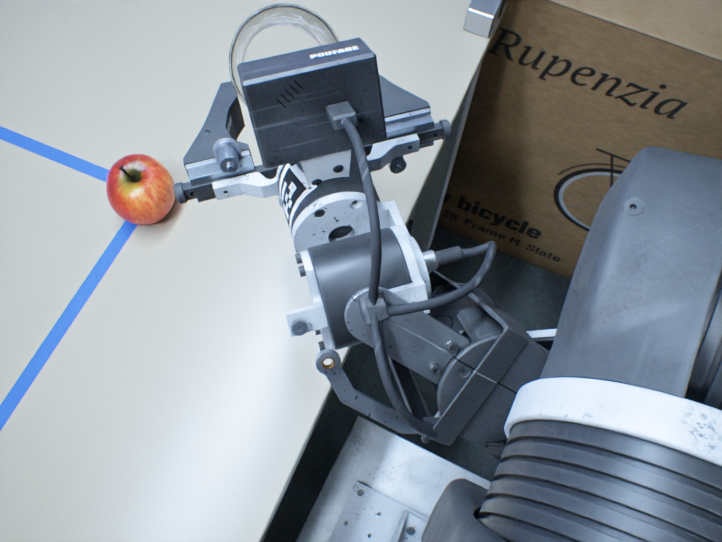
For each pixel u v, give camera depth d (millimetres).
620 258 176
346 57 292
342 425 1344
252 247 667
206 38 780
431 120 393
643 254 175
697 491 145
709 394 173
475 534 160
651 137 994
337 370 311
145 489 567
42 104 732
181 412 596
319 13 803
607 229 183
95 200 684
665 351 164
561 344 192
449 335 305
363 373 1391
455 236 1535
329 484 847
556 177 1183
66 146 710
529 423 184
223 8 801
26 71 751
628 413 157
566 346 188
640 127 986
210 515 560
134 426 589
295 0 811
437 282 376
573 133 1061
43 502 560
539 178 1208
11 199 681
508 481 177
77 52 765
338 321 299
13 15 785
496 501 177
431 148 726
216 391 605
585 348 180
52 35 774
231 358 618
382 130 315
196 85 751
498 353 305
